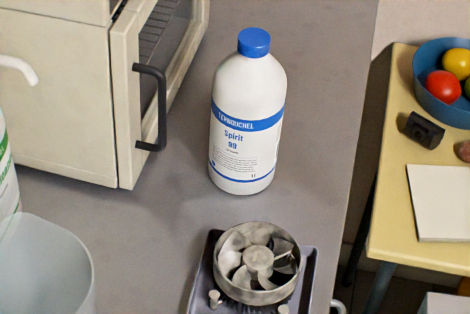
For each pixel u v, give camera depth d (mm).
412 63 1358
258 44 856
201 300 889
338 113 1110
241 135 916
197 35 1135
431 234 1164
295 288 908
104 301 881
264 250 868
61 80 862
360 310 1945
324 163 1045
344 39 1222
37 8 795
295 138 1072
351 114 1110
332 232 969
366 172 1786
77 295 884
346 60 1189
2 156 848
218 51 1183
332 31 1234
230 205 987
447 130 1332
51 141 942
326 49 1203
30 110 911
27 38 829
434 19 1454
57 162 968
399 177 1252
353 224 1924
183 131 1067
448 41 1421
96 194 985
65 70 849
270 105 890
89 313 869
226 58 900
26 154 972
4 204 880
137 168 970
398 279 2014
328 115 1106
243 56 870
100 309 874
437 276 1984
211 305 875
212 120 938
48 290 885
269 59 882
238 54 878
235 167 958
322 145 1066
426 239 1162
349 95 1137
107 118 888
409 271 1992
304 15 1257
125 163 936
